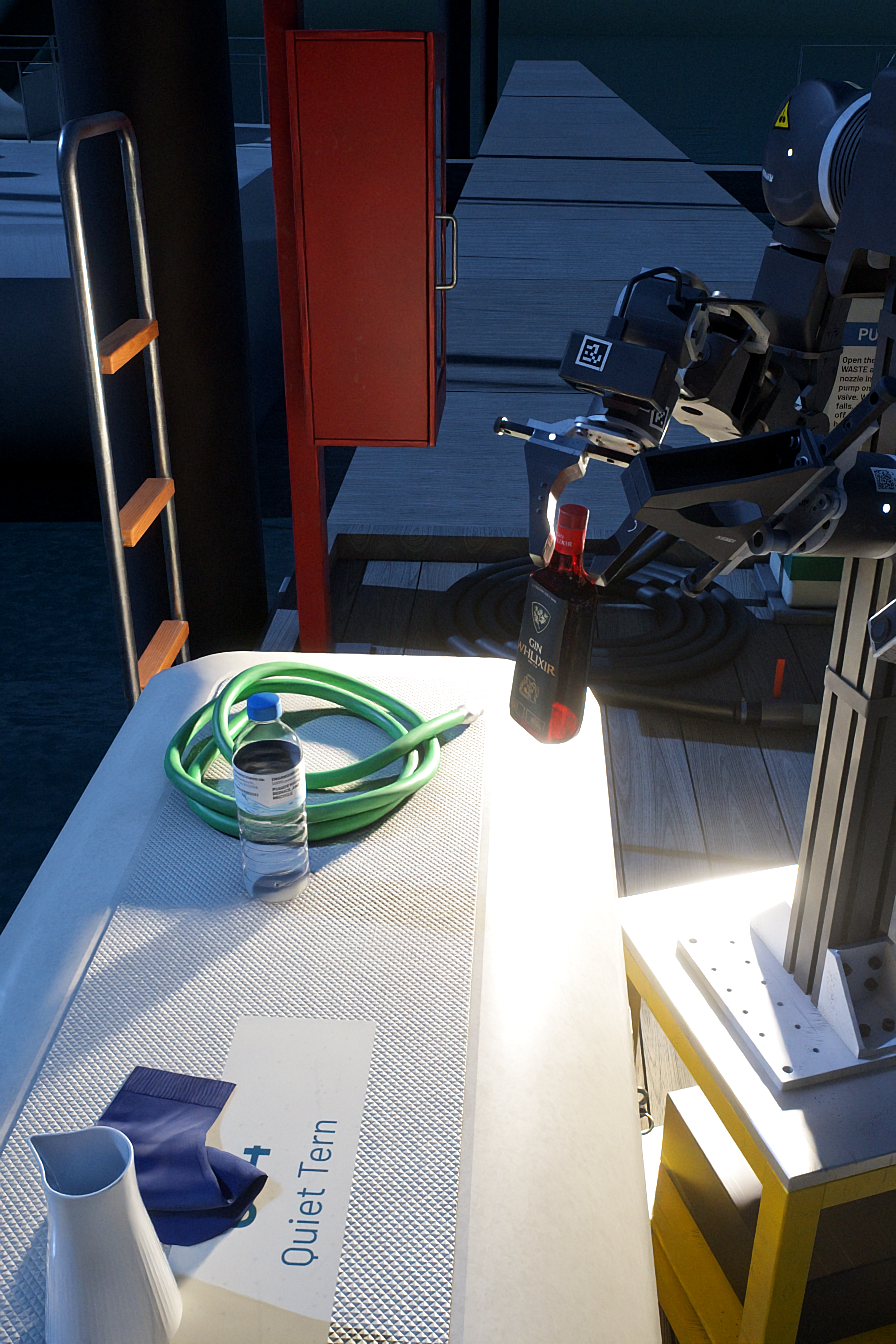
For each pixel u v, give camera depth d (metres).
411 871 1.086
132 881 1.072
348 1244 0.755
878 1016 1.120
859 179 0.881
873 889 1.091
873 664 0.984
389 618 3.036
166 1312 0.692
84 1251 0.650
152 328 1.901
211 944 1.000
